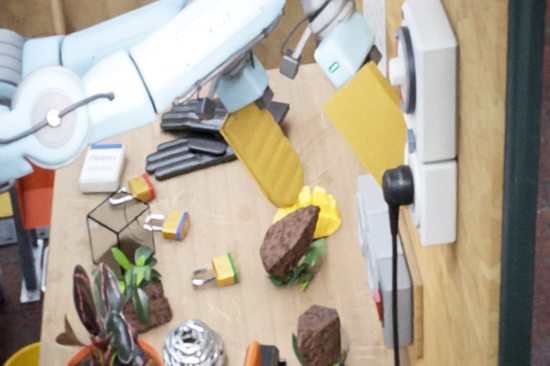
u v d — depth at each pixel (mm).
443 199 1316
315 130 2266
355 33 1586
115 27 1915
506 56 1090
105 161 2202
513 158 1137
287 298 1923
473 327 1293
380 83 1539
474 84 1184
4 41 1948
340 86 1579
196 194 2149
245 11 1539
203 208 2117
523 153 1136
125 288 1868
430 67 1242
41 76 1473
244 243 2035
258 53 3245
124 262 1874
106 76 1501
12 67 1935
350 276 1949
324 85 2379
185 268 1999
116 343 1611
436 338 1536
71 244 2073
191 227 2080
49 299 1970
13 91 1931
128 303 1874
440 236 1336
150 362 1680
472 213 1247
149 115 1527
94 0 3135
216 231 2065
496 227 1168
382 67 1804
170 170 2190
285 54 1640
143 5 3154
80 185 2174
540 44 1088
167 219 2071
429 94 1256
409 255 1649
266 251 1884
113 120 1508
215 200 2131
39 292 3495
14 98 1475
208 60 1540
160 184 2180
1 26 3140
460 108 1261
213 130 2241
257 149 1988
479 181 1200
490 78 1113
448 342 1453
